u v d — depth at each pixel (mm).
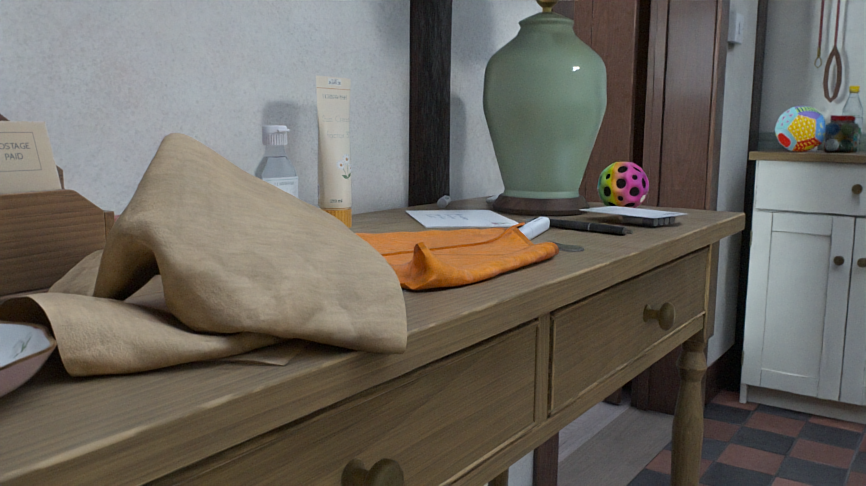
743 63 2649
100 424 306
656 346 917
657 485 2053
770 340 2587
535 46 994
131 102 754
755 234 2567
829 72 2760
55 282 515
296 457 420
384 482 438
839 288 2445
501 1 1305
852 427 2468
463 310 501
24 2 662
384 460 446
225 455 377
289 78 923
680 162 2443
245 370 375
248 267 389
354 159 1033
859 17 2690
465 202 1191
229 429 341
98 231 539
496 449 605
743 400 2672
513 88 995
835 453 2269
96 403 329
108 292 424
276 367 380
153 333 367
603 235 851
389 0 1063
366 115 1045
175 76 792
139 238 387
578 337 719
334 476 447
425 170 1161
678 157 2444
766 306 2582
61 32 691
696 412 1105
